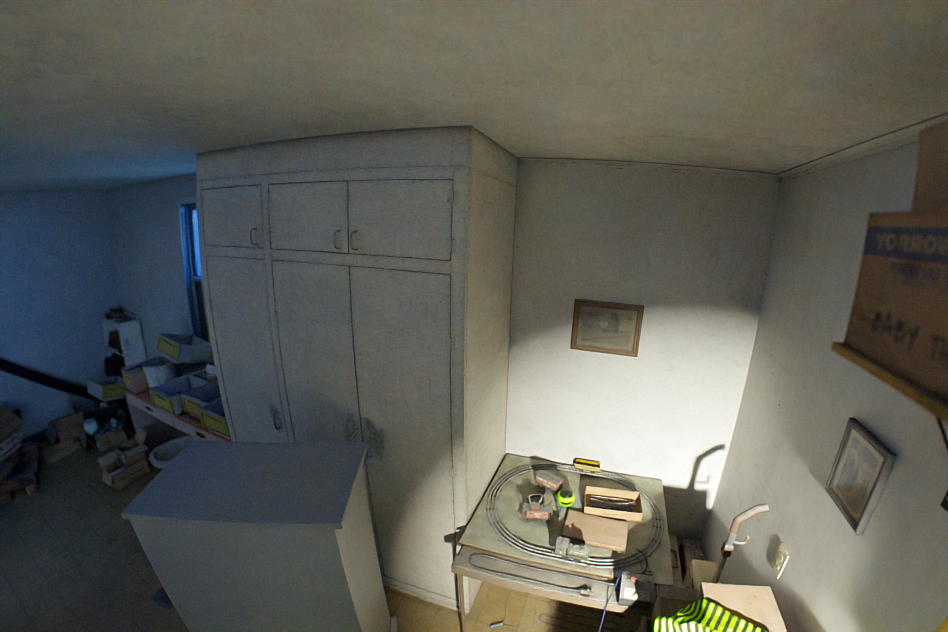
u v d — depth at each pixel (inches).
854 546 30.12
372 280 56.61
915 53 16.26
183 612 34.72
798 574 38.66
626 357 75.30
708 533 76.70
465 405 58.34
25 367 79.16
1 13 8.17
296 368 64.76
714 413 73.69
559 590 51.32
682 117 38.15
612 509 68.39
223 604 35.99
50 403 89.75
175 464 40.51
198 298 106.38
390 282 55.94
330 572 38.65
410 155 50.96
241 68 26.02
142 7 14.14
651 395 75.86
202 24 17.95
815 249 48.03
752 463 60.90
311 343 62.46
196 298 104.70
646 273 70.82
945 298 14.69
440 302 54.73
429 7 19.72
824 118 30.92
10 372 72.63
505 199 66.35
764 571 47.51
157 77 24.31
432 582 69.97
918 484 24.00
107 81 22.25
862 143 34.91
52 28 12.14
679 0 17.48
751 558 52.89
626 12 19.44
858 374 35.54
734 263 66.72
